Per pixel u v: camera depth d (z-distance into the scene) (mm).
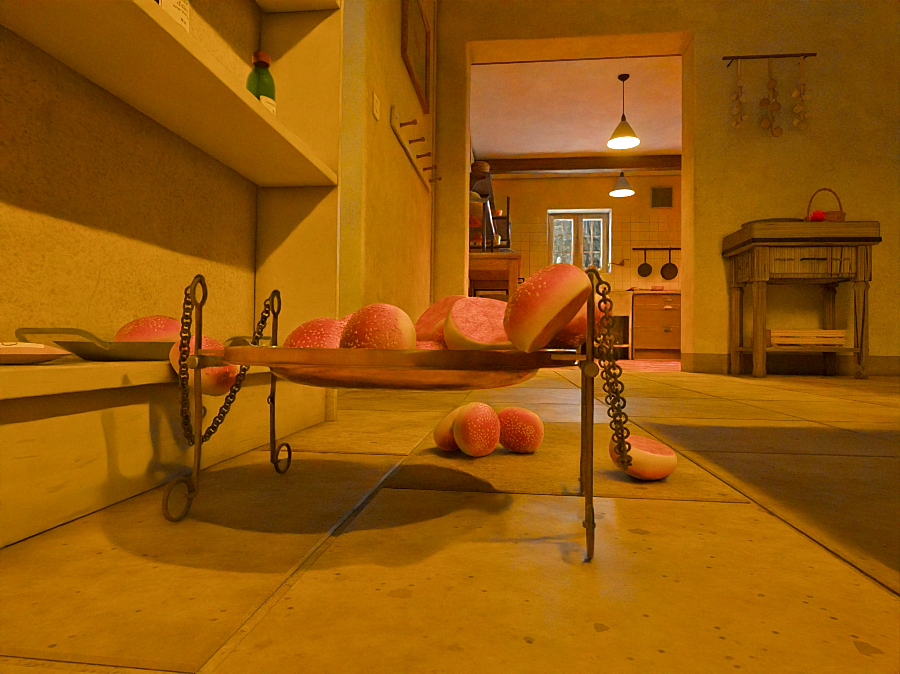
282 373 497
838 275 3131
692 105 3701
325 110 1189
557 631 320
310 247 1188
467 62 3860
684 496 613
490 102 5643
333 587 374
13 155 622
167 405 640
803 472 737
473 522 516
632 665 286
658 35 3725
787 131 3591
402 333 468
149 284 858
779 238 3130
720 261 3626
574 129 6318
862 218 3528
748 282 3449
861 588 380
